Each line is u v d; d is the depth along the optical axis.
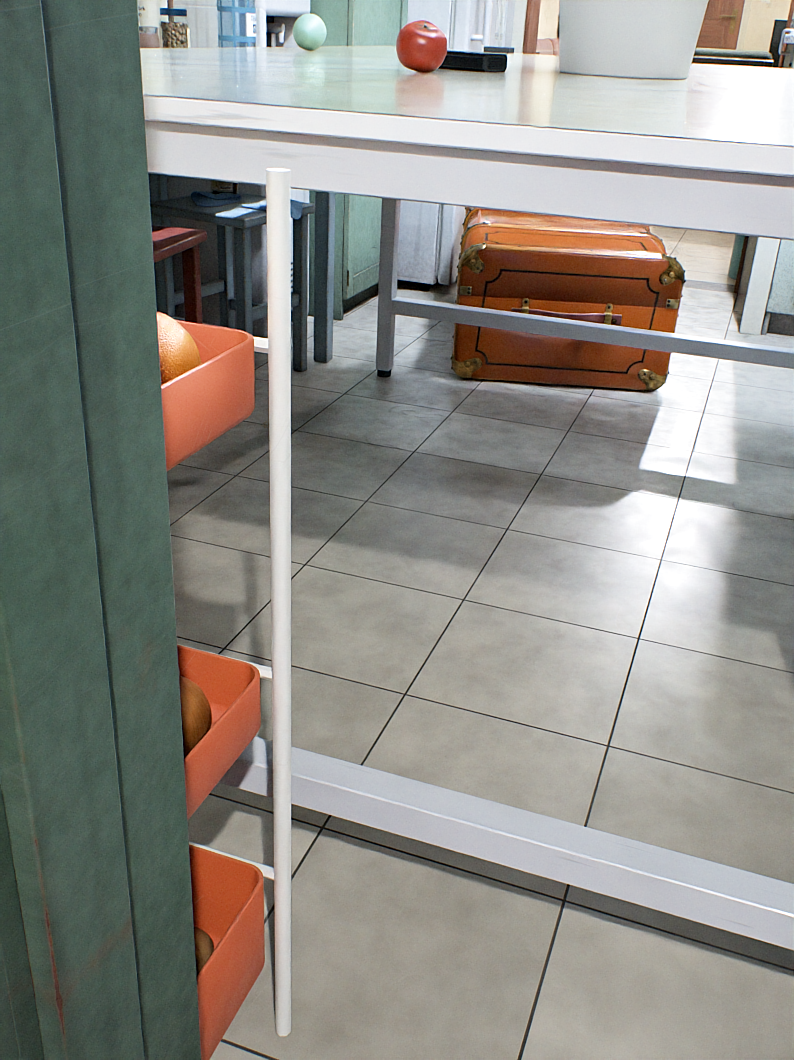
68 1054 0.412
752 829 1.280
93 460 0.370
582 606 1.754
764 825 1.288
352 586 1.779
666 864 0.917
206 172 0.774
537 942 1.106
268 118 0.730
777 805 1.322
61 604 0.346
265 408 2.562
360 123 0.710
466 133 0.688
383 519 2.024
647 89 1.166
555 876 0.943
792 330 3.417
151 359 0.393
